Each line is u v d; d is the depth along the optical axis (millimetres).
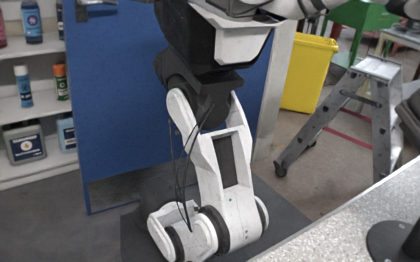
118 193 1640
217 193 835
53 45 1538
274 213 1766
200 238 867
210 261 1262
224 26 632
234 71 846
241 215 850
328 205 1856
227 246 829
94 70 1268
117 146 1501
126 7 1208
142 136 1545
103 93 1336
